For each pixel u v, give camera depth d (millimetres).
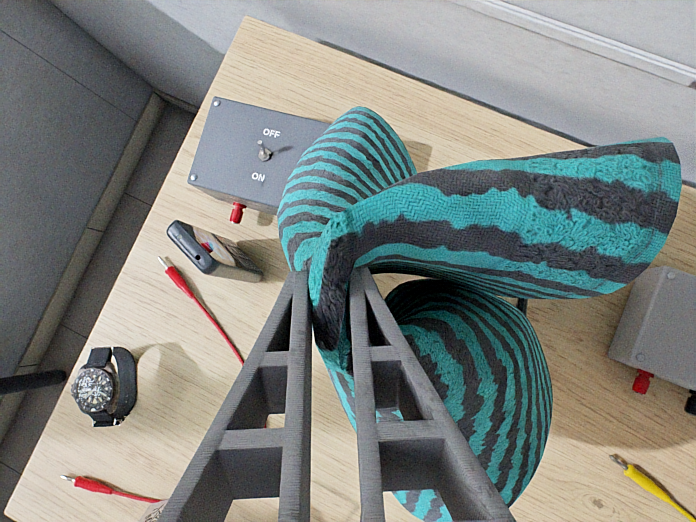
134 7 844
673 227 500
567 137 593
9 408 1448
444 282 231
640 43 389
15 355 1394
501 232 108
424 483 88
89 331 1479
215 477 80
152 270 566
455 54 527
